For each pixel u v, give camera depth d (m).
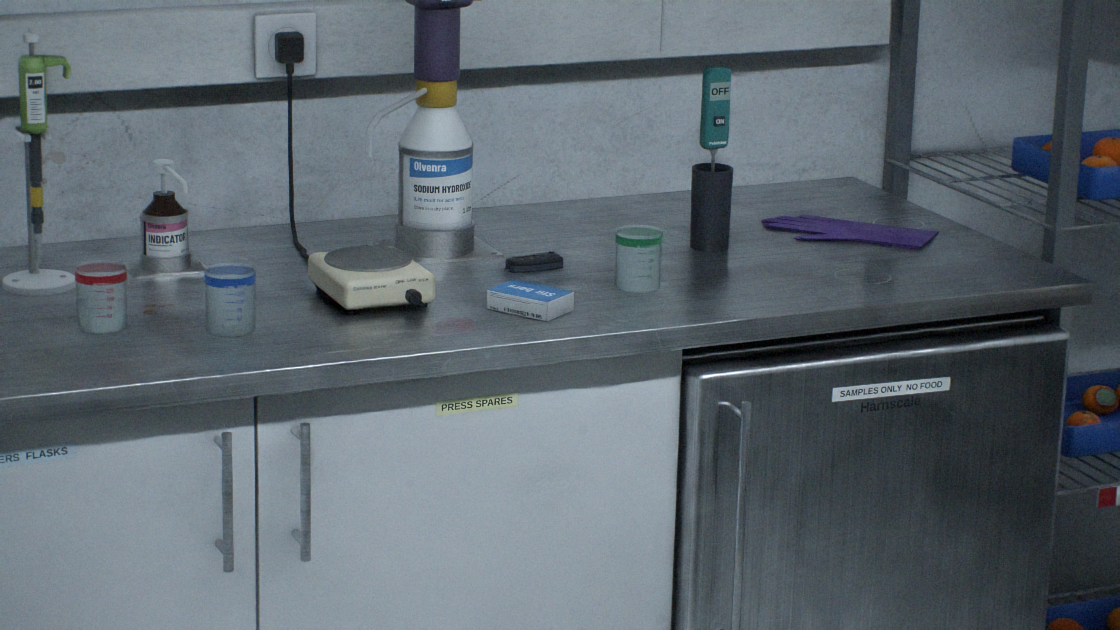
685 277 3.238
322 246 3.341
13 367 2.811
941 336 3.234
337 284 3.042
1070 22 3.342
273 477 2.907
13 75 3.193
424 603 3.035
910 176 3.852
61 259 3.248
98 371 2.804
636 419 3.086
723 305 3.118
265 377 2.825
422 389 2.955
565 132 3.591
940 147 3.860
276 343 2.921
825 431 3.157
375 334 2.965
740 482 3.075
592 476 3.082
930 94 3.826
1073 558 4.193
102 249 3.300
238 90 3.375
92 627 2.866
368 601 3.003
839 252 3.377
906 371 3.182
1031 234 3.975
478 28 3.436
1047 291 3.238
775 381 3.105
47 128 3.282
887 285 3.225
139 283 3.149
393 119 3.478
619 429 3.080
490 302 3.070
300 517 2.893
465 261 3.287
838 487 3.188
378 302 3.039
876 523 3.228
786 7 3.623
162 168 3.168
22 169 3.284
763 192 3.695
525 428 3.026
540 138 3.578
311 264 3.129
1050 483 3.327
